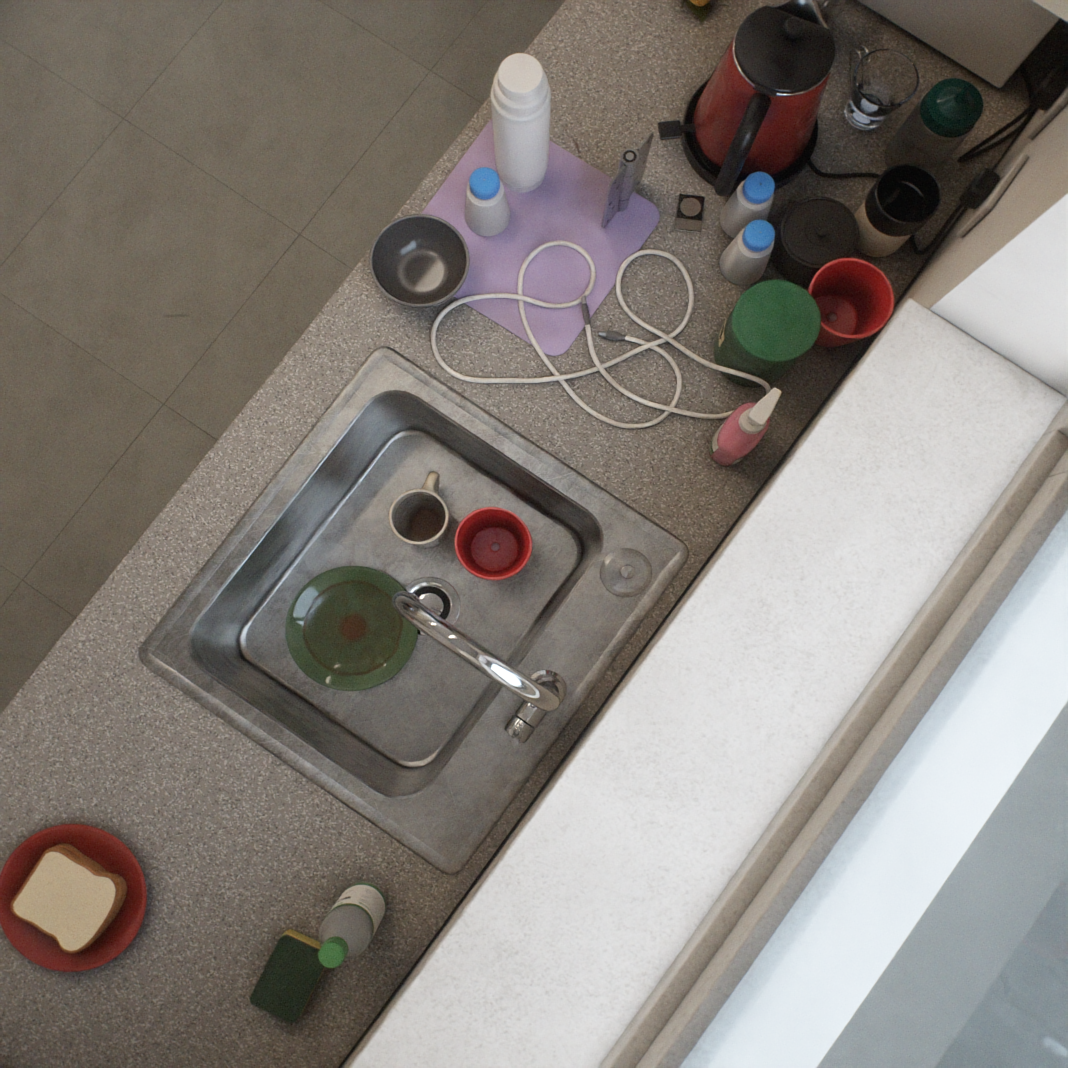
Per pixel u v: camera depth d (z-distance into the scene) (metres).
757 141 1.315
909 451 1.070
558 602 1.425
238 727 1.340
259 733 1.339
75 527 2.287
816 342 1.392
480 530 1.535
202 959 1.311
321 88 2.403
